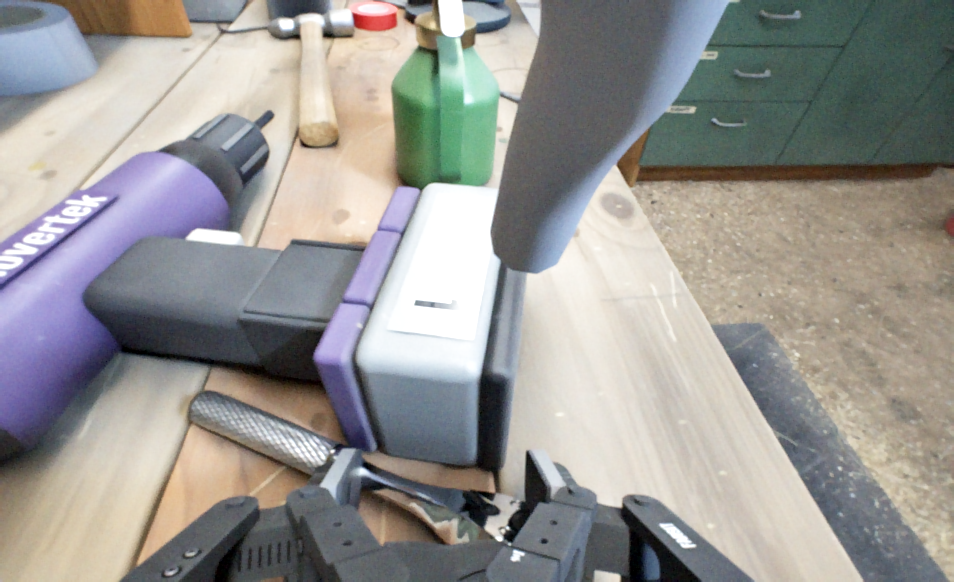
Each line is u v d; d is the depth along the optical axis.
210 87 0.464
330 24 0.568
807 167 2.109
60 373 0.186
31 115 0.402
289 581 0.123
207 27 0.591
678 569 0.106
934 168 2.187
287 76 0.494
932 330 1.508
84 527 0.177
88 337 0.196
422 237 0.192
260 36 0.579
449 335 0.154
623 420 0.221
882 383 1.346
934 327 1.518
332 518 0.110
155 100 0.437
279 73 0.498
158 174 0.244
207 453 0.199
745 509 0.194
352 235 0.309
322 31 0.574
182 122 0.409
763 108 1.797
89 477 0.190
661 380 0.238
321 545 0.099
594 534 0.132
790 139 1.911
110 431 0.204
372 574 0.085
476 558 0.105
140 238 0.222
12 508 0.181
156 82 0.465
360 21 0.607
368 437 0.189
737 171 2.087
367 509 0.186
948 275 1.711
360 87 0.481
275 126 0.413
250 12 0.646
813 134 1.905
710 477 0.203
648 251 0.313
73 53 0.446
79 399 0.215
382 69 0.520
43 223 0.207
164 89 0.455
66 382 0.189
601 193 0.361
